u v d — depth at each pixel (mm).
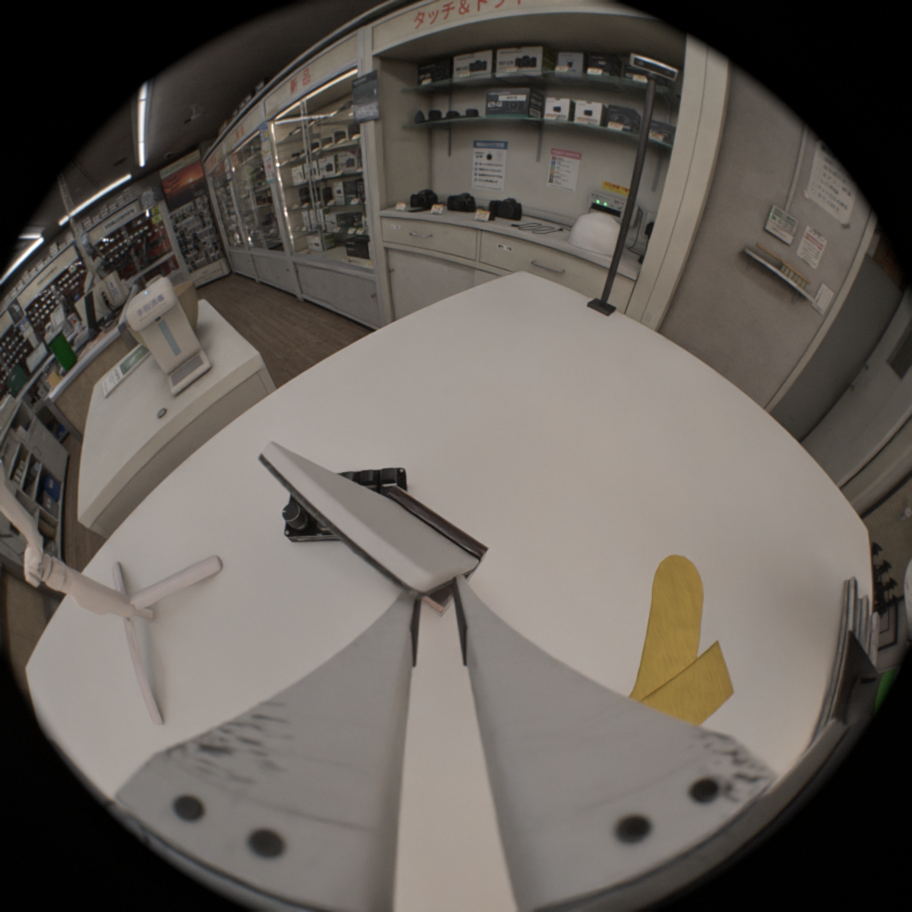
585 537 310
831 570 236
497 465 362
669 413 428
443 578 105
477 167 1087
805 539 281
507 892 76
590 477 354
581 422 406
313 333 2098
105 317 878
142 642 199
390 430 390
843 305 610
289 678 217
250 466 355
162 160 1307
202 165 1831
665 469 363
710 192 552
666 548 298
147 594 202
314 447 373
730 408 453
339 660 57
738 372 957
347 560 292
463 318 559
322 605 264
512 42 345
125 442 312
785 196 309
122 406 367
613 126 499
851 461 659
